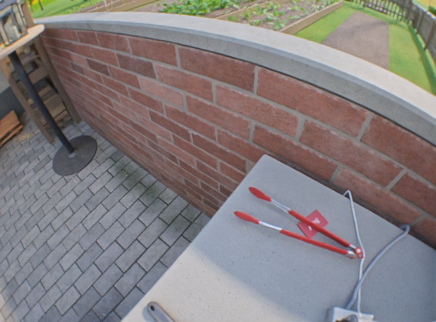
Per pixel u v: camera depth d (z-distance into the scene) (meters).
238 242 0.408
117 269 1.144
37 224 1.315
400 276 0.325
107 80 0.966
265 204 0.457
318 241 0.374
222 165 0.811
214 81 0.550
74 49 0.992
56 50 1.210
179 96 0.691
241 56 0.441
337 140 0.427
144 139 1.163
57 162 1.667
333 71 0.340
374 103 0.321
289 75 0.407
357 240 0.389
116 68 0.833
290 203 0.455
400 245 0.366
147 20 0.572
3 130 1.860
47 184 1.543
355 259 0.365
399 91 0.300
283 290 0.345
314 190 0.472
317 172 0.526
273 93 0.457
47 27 1.051
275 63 0.403
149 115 0.928
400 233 0.383
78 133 1.920
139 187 1.507
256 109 0.524
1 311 0.849
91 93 1.265
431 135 0.272
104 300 1.023
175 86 0.666
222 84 0.540
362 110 0.348
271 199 0.442
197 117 0.710
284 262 0.378
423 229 0.385
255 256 0.389
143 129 1.073
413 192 0.361
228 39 0.432
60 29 0.946
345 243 0.369
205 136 0.756
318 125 0.438
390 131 0.330
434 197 0.325
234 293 0.348
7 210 1.380
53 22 0.945
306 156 0.517
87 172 1.609
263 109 0.510
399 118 0.302
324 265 0.366
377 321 0.280
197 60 0.530
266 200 0.453
